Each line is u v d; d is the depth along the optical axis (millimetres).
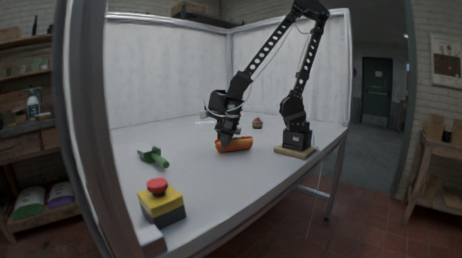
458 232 681
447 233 744
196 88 1620
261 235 1254
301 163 592
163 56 1340
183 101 1555
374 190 1636
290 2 1827
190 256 317
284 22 575
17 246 704
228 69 1789
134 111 1265
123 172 535
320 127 1099
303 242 1140
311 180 2010
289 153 653
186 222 334
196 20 2020
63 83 154
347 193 1669
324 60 1190
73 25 126
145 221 327
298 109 621
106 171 182
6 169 986
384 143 3143
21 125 848
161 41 1298
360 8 2386
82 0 124
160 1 1946
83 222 1227
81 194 173
